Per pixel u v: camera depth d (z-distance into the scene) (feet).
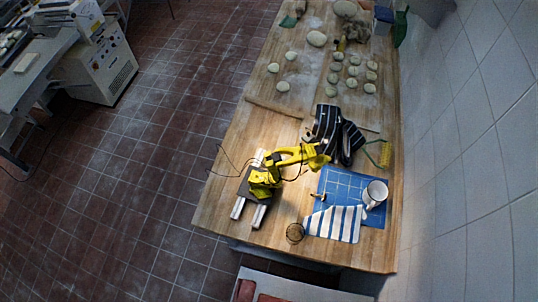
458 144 2.110
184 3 11.113
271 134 3.913
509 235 1.218
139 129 7.618
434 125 2.696
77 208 6.375
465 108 2.073
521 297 0.955
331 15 5.446
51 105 8.334
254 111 4.129
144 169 6.952
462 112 2.119
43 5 5.399
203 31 9.885
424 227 2.411
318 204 3.363
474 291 1.374
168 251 5.869
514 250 1.137
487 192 1.555
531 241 1.022
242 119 4.058
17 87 4.780
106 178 6.827
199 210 3.365
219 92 8.228
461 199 1.881
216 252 5.865
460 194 1.914
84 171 6.943
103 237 6.000
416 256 2.395
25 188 6.657
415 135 3.216
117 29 7.043
